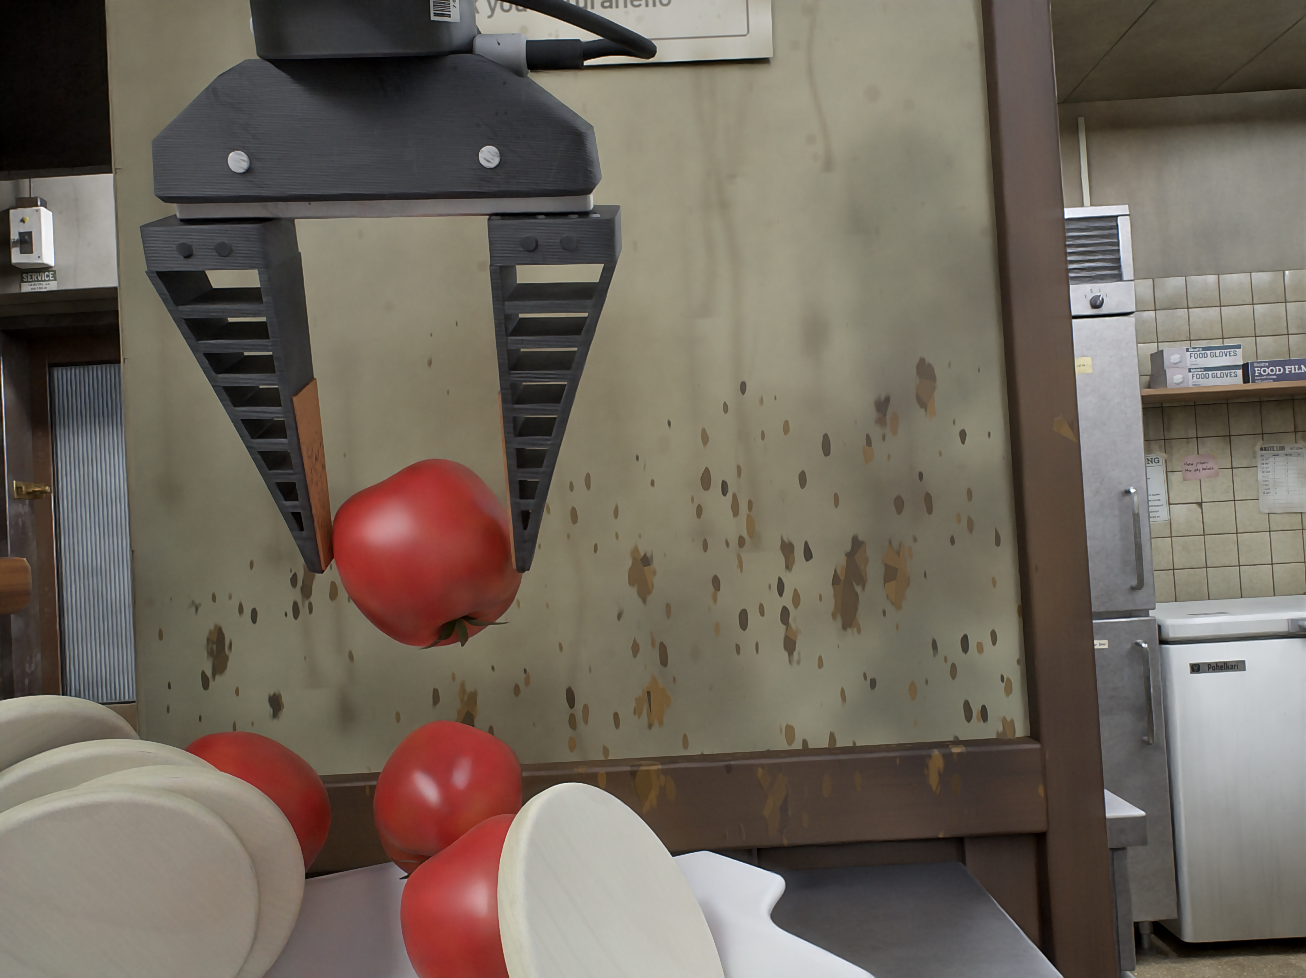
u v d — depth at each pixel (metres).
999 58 0.592
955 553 0.601
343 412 0.608
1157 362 3.430
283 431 0.353
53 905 0.345
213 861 0.366
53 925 0.347
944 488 0.602
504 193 0.311
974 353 0.604
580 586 0.603
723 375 0.606
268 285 0.324
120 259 0.611
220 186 0.312
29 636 3.085
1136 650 2.906
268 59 0.302
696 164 0.609
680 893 0.364
